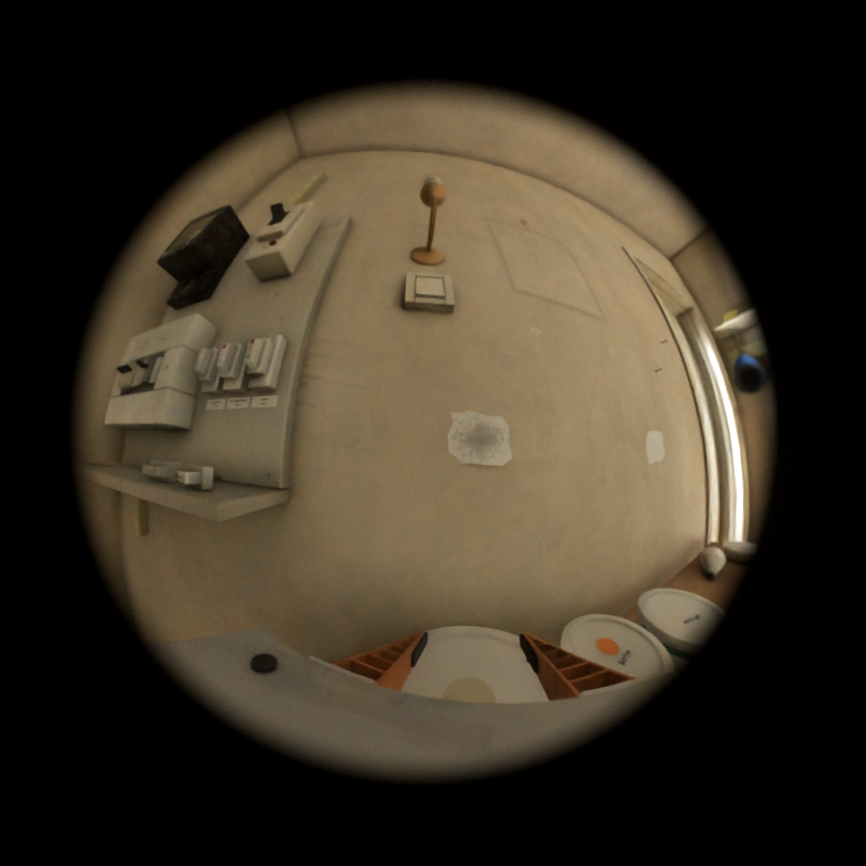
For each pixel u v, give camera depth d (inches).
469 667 3.77
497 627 8.03
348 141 16.23
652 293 16.70
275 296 9.31
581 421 10.61
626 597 8.77
